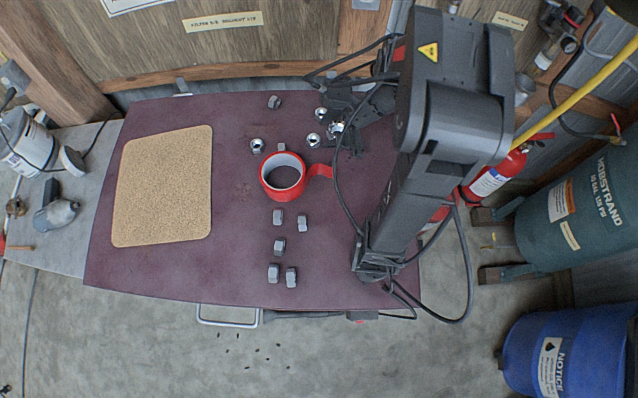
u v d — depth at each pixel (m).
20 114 0.490
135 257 0.521
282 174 0.590
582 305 1.093
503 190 1.515
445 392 1.159
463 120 0.175
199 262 0.522
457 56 0.191
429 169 0.218
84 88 0.665
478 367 1.197
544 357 0.831
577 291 1.154
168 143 0.616
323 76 0.823
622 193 0.551
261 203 0.567
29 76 0.460
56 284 1.308
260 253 0.531
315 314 1.279
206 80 0.819
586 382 0.562
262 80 0.849
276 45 0.646
